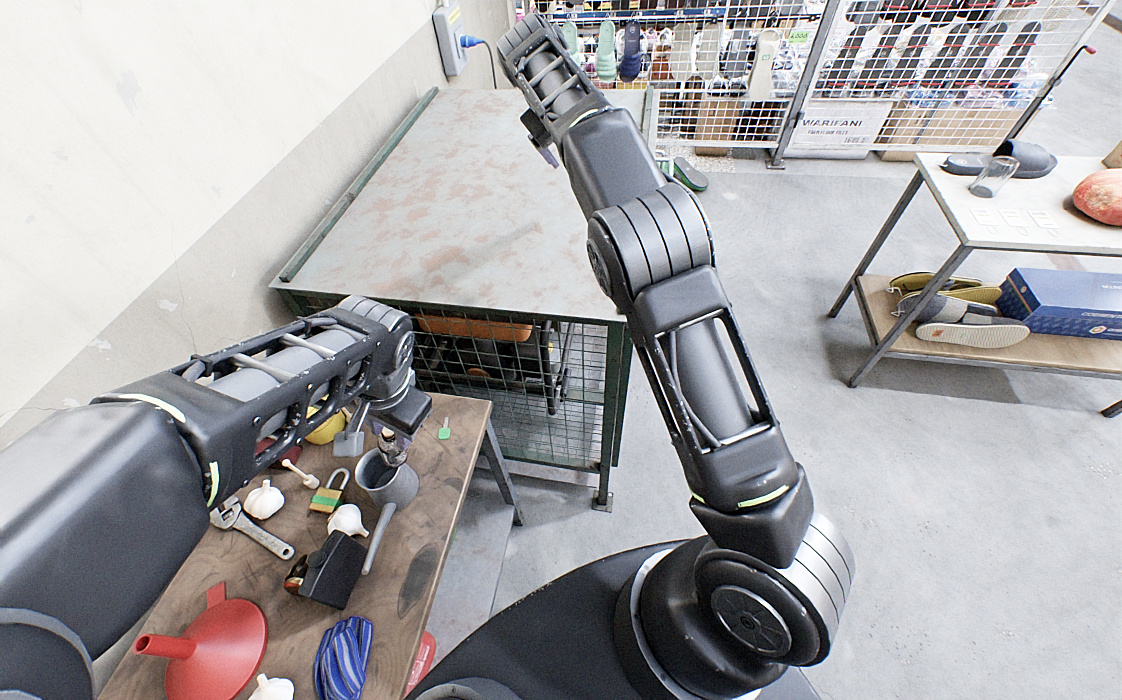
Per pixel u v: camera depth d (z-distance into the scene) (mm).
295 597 752
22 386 586
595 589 546
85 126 623
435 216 1028
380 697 658
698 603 410
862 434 1655
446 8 1551
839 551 371
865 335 1935
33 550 147
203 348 832
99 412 190
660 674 446
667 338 369
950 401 1709
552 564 1463
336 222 1042
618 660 499
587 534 1512
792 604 334
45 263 596
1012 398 1696
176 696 659
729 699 433
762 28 2319
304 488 875
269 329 981
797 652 343
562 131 412
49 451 177
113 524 170
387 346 395
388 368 413
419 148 1241
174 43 726
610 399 1017
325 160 1098
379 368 397
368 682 670
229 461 223
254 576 779
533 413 1732
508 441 1666
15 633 135
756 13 2288
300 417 286
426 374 1368
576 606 536
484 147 1214
